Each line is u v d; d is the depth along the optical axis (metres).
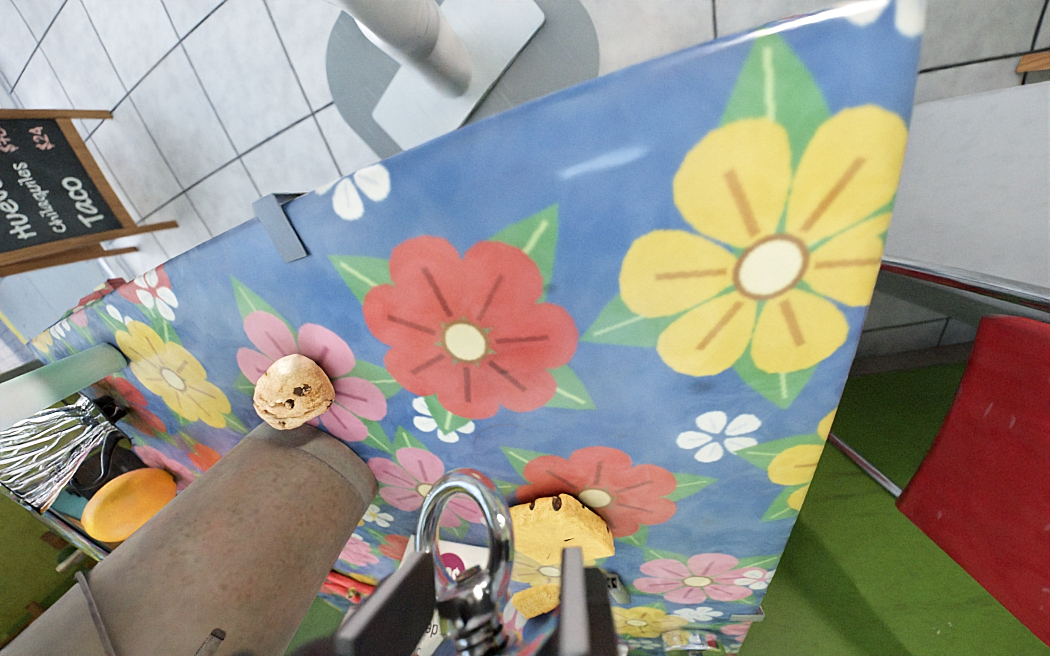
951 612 0.359
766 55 0.075
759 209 0.095
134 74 0.773
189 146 0.867
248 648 0.118
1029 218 0.281
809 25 0.070
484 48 0.415
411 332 0.144
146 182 0.958
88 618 0.092
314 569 0.160
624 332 0.126
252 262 0.139
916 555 0.433
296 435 0.191
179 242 1.069
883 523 0.491
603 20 0.589
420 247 0.121
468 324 0.137
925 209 0.399
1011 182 0.305
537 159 0.098
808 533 0.520
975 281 0.216
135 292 0.167
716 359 0.125
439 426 0.177
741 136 0.086
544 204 0.105
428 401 0.168
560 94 0.089
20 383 0.151
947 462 0.259
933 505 0.277
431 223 0.115
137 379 0.220
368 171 0.110
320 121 0.777
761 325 0.114
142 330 0.185
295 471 0.174
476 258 0.120
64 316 0.284
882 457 0.593
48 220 0.717
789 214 0.094
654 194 0.098
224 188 0.923
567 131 0.093
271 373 0.146
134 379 0.222
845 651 0.370
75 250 0.913
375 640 0.060
